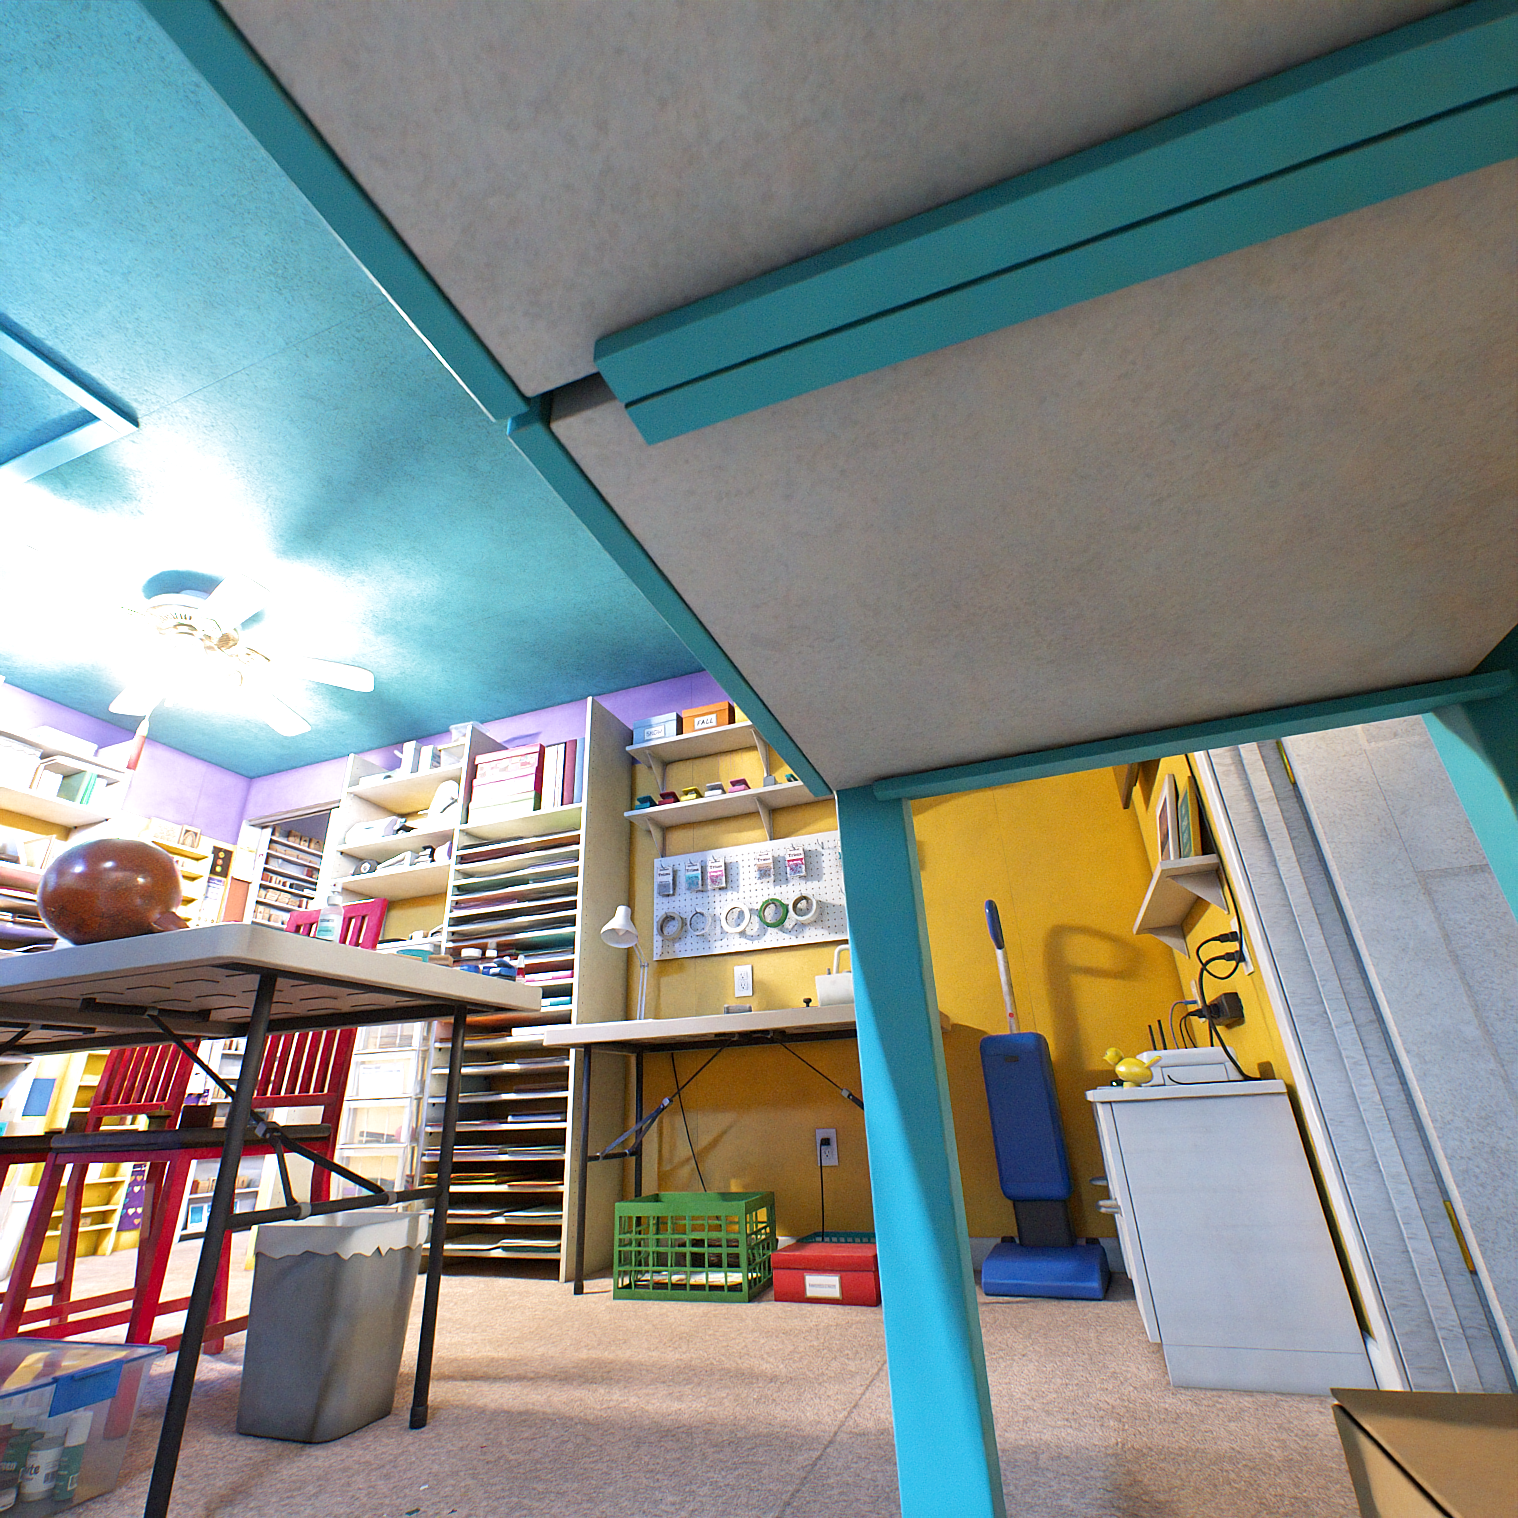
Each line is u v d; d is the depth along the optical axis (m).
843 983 2.255
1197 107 0.221
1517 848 0.528
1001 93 0.220
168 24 0.197
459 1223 2.854
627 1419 1.296
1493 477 0.370
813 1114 2.673
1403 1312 1.162
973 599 0.446
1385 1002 1.282
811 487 0.360
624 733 3.516
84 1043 2.112
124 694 3.080
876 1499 0.997
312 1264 1.353
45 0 1.364
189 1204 3.719
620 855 3.268
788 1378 1.460
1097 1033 2.461
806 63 0.212
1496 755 0.540
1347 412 0.330
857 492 0.364
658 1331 1.817
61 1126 3.239
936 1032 0.627
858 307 0.263
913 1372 0.523
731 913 3.046
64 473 2.355
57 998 1.486
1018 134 0.230
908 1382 0.522
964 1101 2.522
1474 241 0.264
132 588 2.866
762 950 2.969
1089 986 2.521
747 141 0.229
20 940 3.267
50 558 2.323
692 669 3.570
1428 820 1.362
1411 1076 1.238
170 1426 0.961
